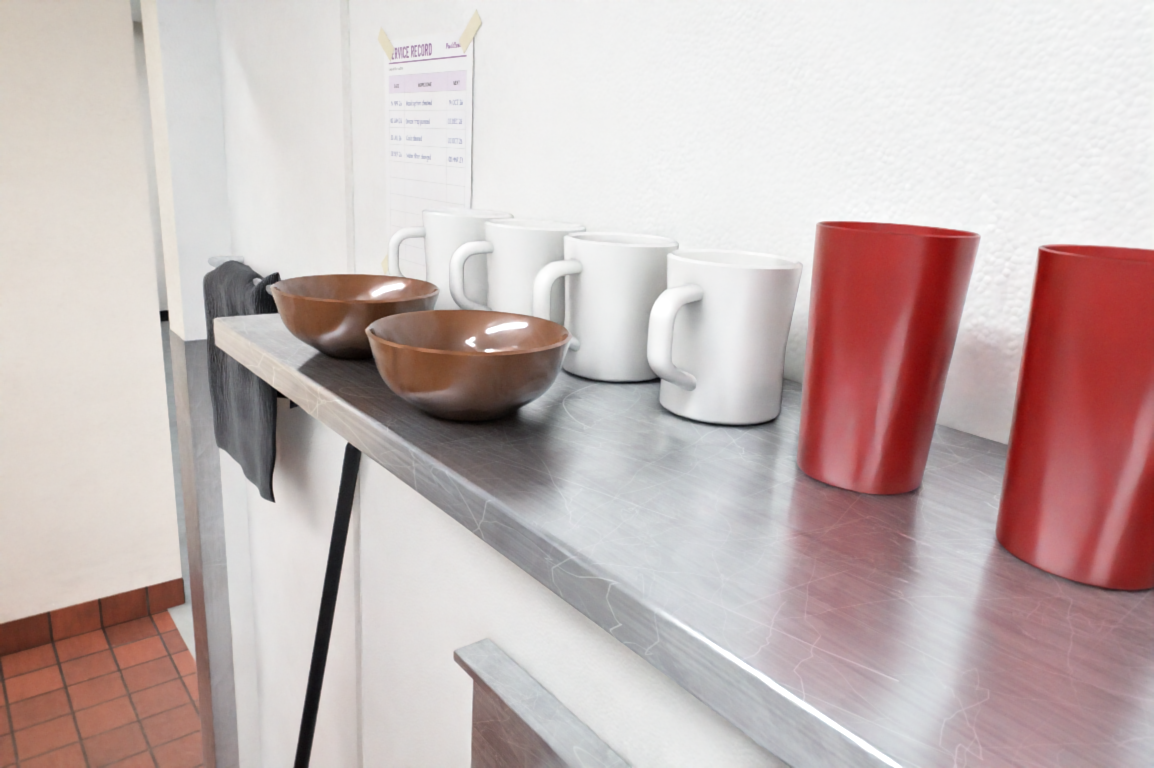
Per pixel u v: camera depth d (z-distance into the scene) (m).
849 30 0.531
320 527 1.454
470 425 0.461
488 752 1.000
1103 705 0.247
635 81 0.690
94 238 2.649
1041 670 0.263
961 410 0.504
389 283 0.651
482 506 0.373
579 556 0.320
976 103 0.474
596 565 0.313
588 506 0.364
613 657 0.818
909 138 0.508
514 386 0.441
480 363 0.425
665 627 0.283
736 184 0.619
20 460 2.675
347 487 1.252
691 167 0.653
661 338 0.455
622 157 0.715
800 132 0.569
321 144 1.232
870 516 0.371
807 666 0.257
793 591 0.301
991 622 0.289
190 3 1.513
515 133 0.836
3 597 2.744
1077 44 0.431
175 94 1.533
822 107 0.553
